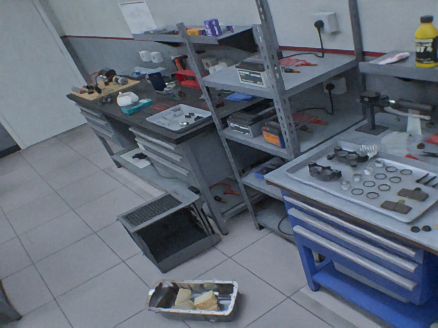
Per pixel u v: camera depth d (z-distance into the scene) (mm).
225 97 2239
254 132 1786
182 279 2164
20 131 4424
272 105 2187
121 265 2376
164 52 2813
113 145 4022
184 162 2083
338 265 1741
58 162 3953
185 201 2129
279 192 1930
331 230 1331
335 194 1233
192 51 1683
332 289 1706
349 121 1736
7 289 2395
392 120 1587
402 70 1240
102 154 3886
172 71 2914
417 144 1393
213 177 2205
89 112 2980
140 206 2182
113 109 2494
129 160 3283
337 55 1631
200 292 2008
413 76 1223
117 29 3157
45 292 2301
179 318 1902
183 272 2211
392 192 1192
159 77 2493
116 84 2956
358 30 1484
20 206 3314
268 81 1385
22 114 4361
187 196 2168
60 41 4250
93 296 2191
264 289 1977
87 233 2751
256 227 2395
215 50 2319
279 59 1740
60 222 2954
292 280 1988
